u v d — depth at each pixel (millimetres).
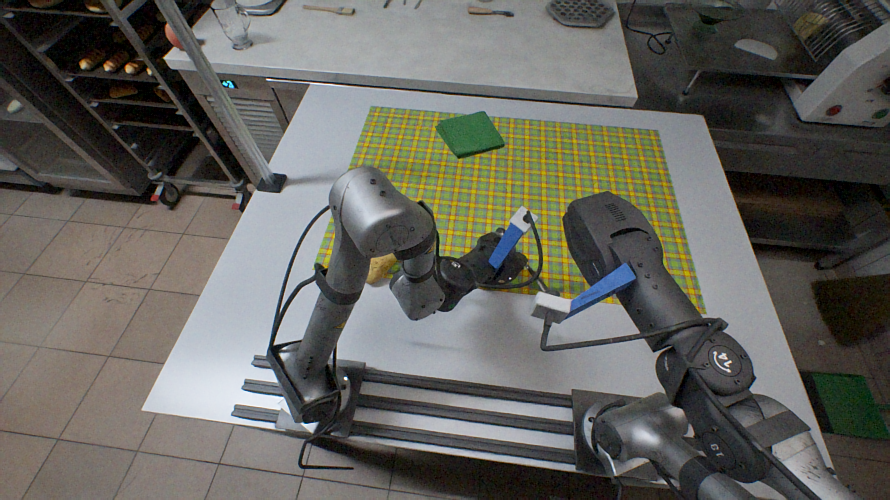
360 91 1148
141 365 1535
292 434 1190
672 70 1352
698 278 808
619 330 745
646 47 1431
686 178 963
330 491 1308
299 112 1094
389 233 331
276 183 931
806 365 1549
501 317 758
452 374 698
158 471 1337
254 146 838
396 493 1305
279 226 876
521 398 656
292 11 1383
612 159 997
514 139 1036
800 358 1564
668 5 1364
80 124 1563
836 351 1581
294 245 848
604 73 1188
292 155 1000
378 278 775
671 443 469
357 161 988
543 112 1099
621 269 412
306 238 858
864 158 1191
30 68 1370
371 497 1299
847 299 1568
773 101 1260
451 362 709
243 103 1375
